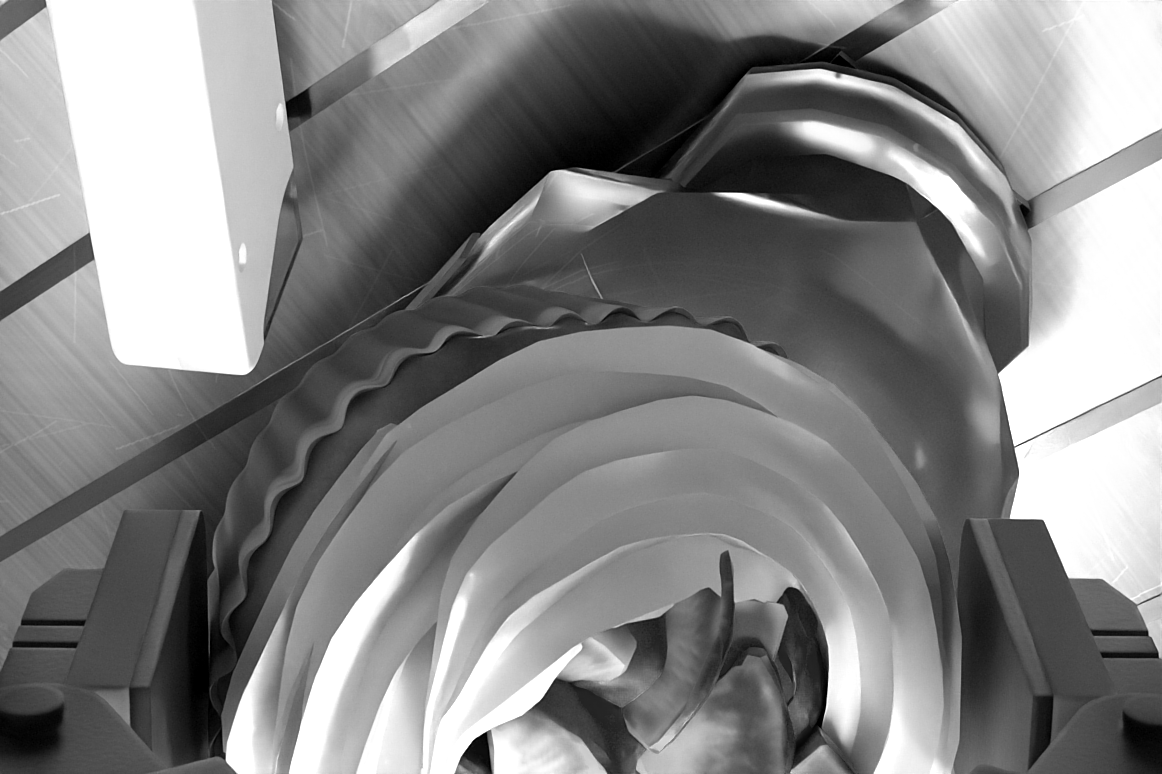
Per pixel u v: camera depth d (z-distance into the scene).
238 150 0.500
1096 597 0.241
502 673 0.219
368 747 0.224
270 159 0.521
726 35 0.510
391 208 0.548
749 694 0.231
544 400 0.227
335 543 0.227
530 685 0.221
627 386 0.228
